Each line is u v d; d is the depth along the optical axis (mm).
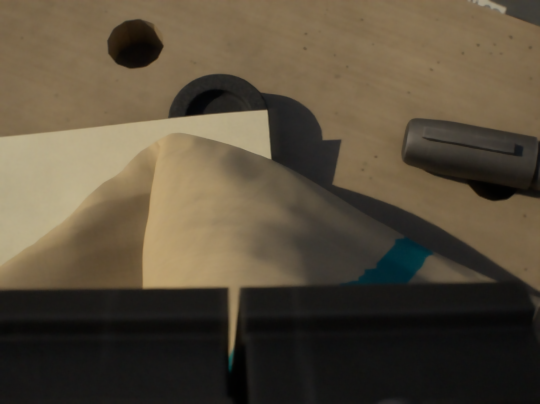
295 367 91
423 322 96
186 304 96
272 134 381
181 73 389
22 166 372
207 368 91
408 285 99
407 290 98
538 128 382
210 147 345
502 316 96
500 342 94
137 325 94
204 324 95
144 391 88
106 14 397
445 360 92
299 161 378
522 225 370
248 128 367
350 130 382
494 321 96
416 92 387
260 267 262
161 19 396
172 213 314
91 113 384
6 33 395
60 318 94
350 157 378
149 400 81
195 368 91
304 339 95
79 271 346
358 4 399
